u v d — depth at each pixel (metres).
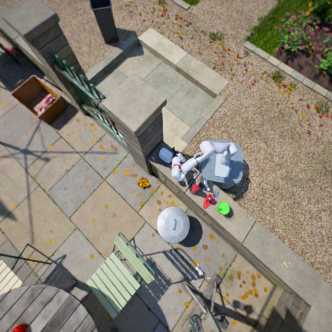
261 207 2.144
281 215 2.119
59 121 2.559
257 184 2.227
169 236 1.832
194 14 3.116
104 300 1.529
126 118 1.253
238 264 2.044
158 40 2.912
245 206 2.145
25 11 1.557
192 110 2.645
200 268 2.027
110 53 2.814
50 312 1.286
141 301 1.924
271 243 1.597
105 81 2.781
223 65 2.789
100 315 1.881
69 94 2.231
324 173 2.285
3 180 2.293
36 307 1.294
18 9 1.563
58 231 2.120
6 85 2.731
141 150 1.613
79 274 1.990
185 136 2.397
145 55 2.950
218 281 1.949
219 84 2.664
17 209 2.188
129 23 3.034
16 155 2.396
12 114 2.582
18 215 2.168
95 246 2.077
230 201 1.701
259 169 2.286
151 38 2.923
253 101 2.596
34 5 1.581
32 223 2.142
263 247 1.586
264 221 2.096
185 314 1.894
